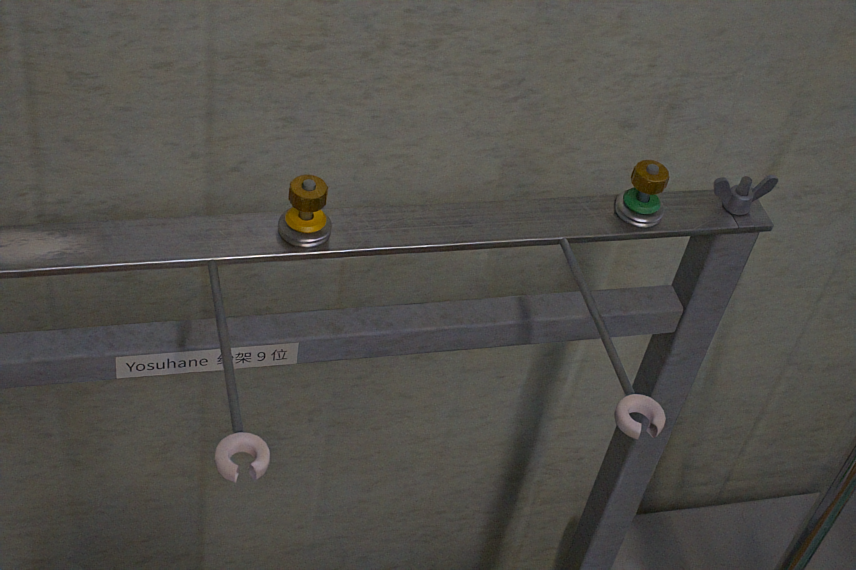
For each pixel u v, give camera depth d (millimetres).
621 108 767
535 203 623
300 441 932
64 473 895
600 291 679
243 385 871
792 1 738
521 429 987
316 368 876
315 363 872
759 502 1111
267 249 572
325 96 708
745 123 802
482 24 698
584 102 757
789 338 984
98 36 646
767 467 1119
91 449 882
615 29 722
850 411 1084
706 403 1022
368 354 643
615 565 1042
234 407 504
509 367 927
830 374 1035
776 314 957
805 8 744
